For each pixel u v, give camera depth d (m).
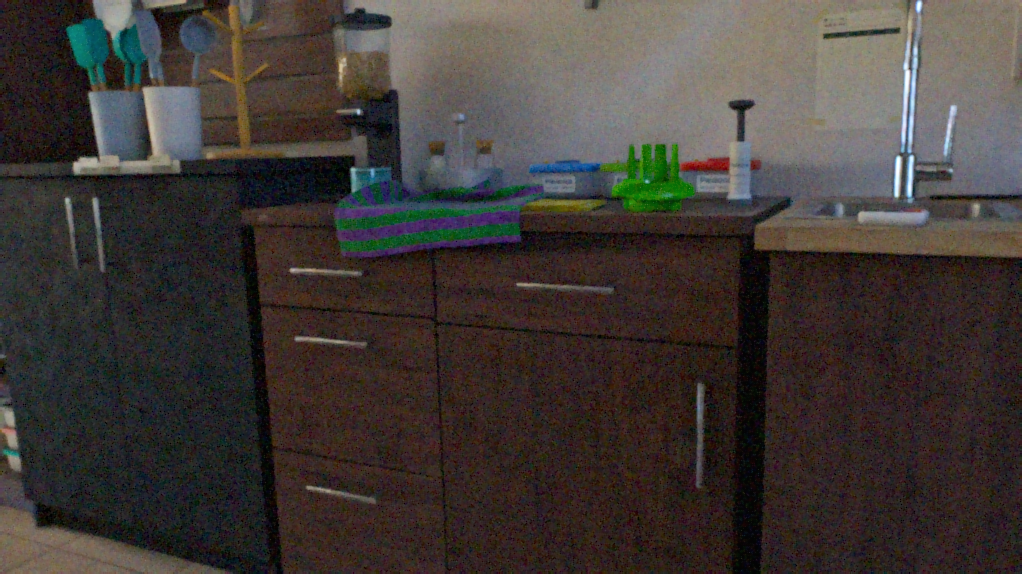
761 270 1.377
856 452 1.027
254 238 1.721
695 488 1.290
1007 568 0.973
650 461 1.317
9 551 2.099
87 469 2.054
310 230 1.545
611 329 1.307
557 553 1.424
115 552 2.079
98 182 1.854
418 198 1.616
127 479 1.990
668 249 1.244
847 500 1.042
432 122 1.884
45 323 2.028
